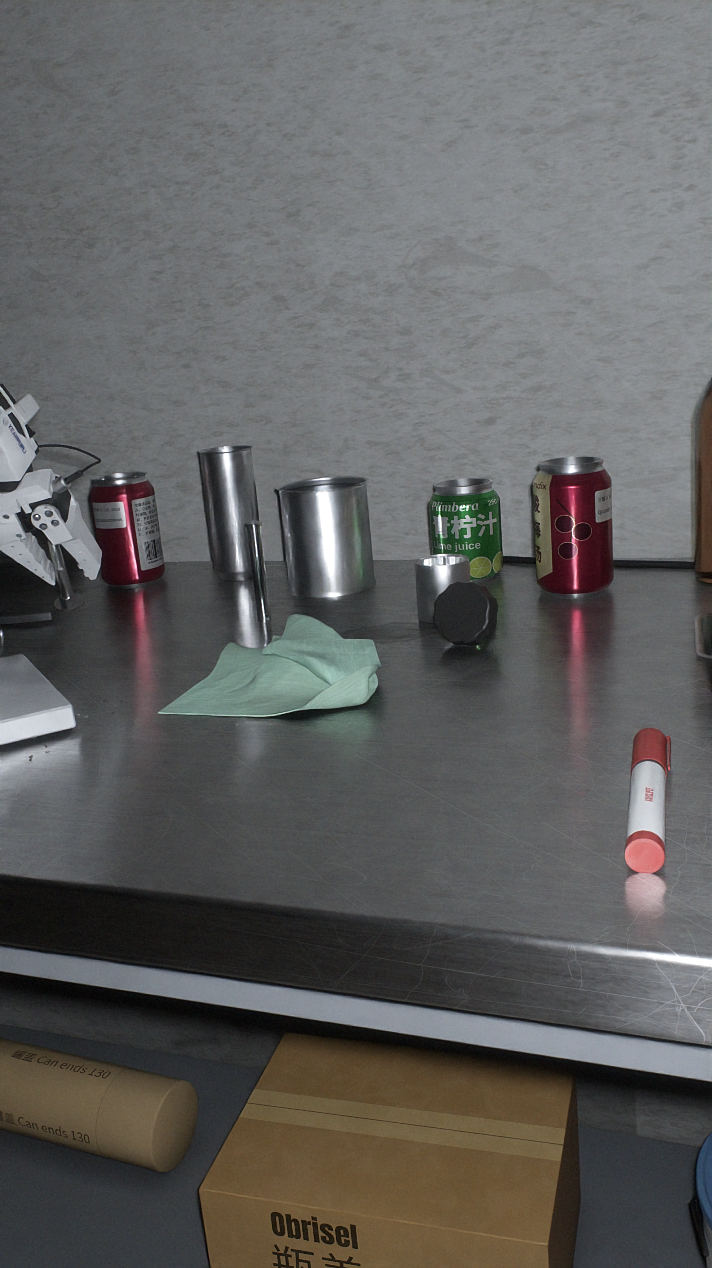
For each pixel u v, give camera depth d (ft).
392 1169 3.120
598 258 3.492
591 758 2.011
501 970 1.483
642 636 2.710
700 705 2.222
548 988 1.466
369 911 1.556
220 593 3.568
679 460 3.580
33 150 4.068
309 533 3.350
